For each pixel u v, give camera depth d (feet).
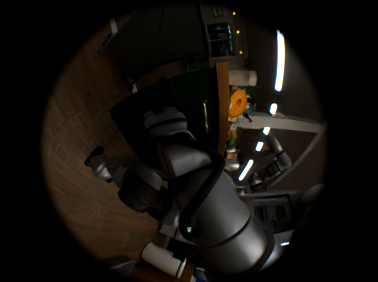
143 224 2.645
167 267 1.409
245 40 3.708
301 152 1.721
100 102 1.413
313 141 1.105
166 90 0.960
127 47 0.952
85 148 1.178
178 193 0.193
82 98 0.946
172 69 4.931
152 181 0.560
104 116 1.601
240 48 4.619
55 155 0.512
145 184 0.509
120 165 0.696
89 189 1.146
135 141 2.019
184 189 0.201
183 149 0.268
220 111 0.919
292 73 1.432
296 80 1.387
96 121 1.407
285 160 0.572
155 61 1.378
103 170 0.827
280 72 2.119
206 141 1.381
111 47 0.832
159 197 0.557
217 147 1.366
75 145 0.947
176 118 0.449
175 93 0.981
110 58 1.201
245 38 3.533
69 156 0.807
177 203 0.180
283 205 0.262
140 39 0.844
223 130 1.083
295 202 0.212
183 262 1.672
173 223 0.485
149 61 1.366
